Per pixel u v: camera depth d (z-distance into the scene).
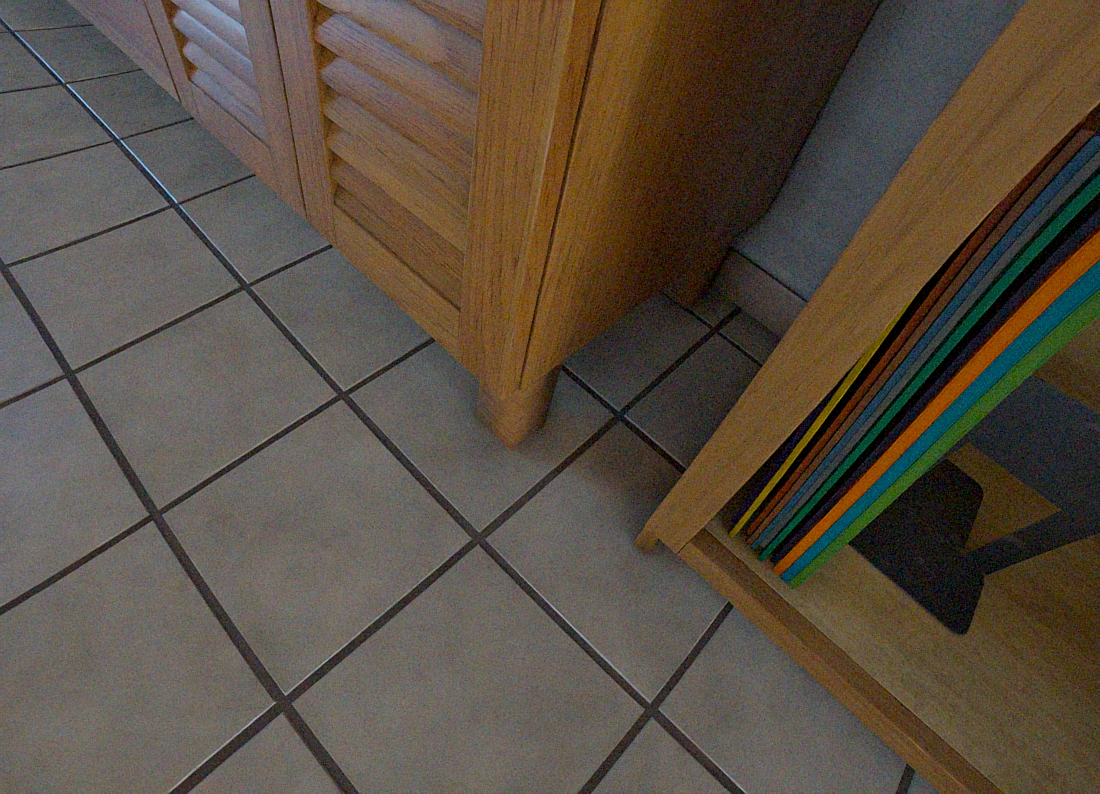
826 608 0.392
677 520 0.404
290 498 0.480
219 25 0.420
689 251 0.505
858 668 0.368
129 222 0.650
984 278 0.217
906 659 0.377
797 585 0.392
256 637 0.409
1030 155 0.159
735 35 0.299
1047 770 0.346
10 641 0.377
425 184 0.336
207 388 0.529
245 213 0.687
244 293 0.608
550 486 0.529
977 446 0.381
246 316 0.589
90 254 0.608
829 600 0.396
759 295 0.699
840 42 0.438
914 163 0.182
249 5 0.362
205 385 0.531
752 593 0.391
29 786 0.334
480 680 0.419
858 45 0.482
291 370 0.558
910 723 0.350
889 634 0.386
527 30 0.219
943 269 0.253
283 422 0.522
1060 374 0.494
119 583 0.412
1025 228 0.194
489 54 0.240
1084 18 0.139
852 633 0.383
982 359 0.225
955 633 0.393
